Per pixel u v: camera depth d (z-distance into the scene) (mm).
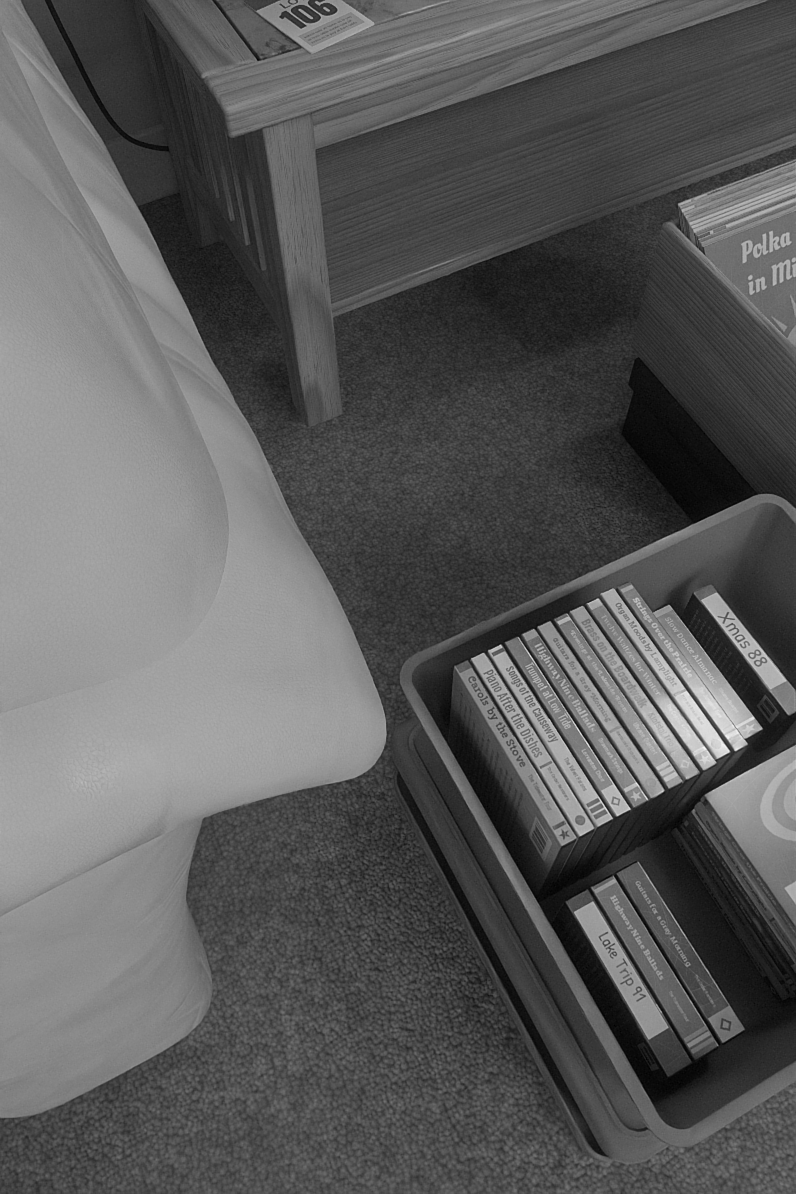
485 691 571
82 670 228
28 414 196
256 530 294
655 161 1059
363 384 1050
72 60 1043
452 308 1107
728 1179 673
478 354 1070
